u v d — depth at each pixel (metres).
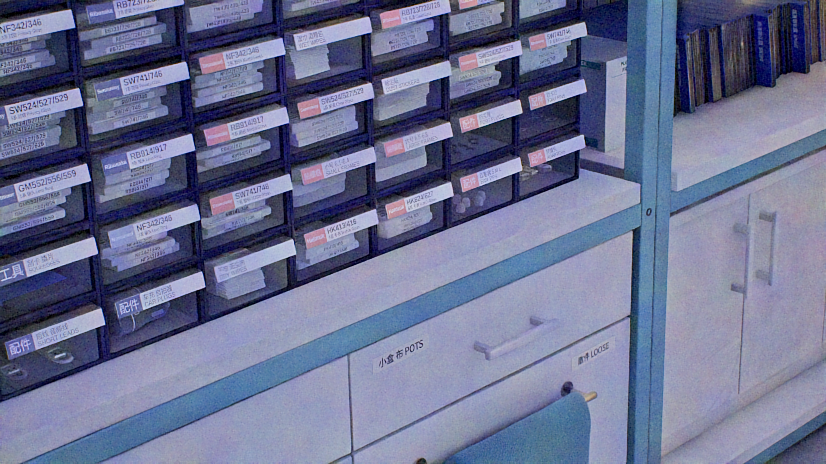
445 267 1.690
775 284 2.289
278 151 1.581
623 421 2.024
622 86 2.026
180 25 1.446
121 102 1.439
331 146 1.621
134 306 1.467
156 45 1.455
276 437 1.573
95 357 1.476
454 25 1.724
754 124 2.134
